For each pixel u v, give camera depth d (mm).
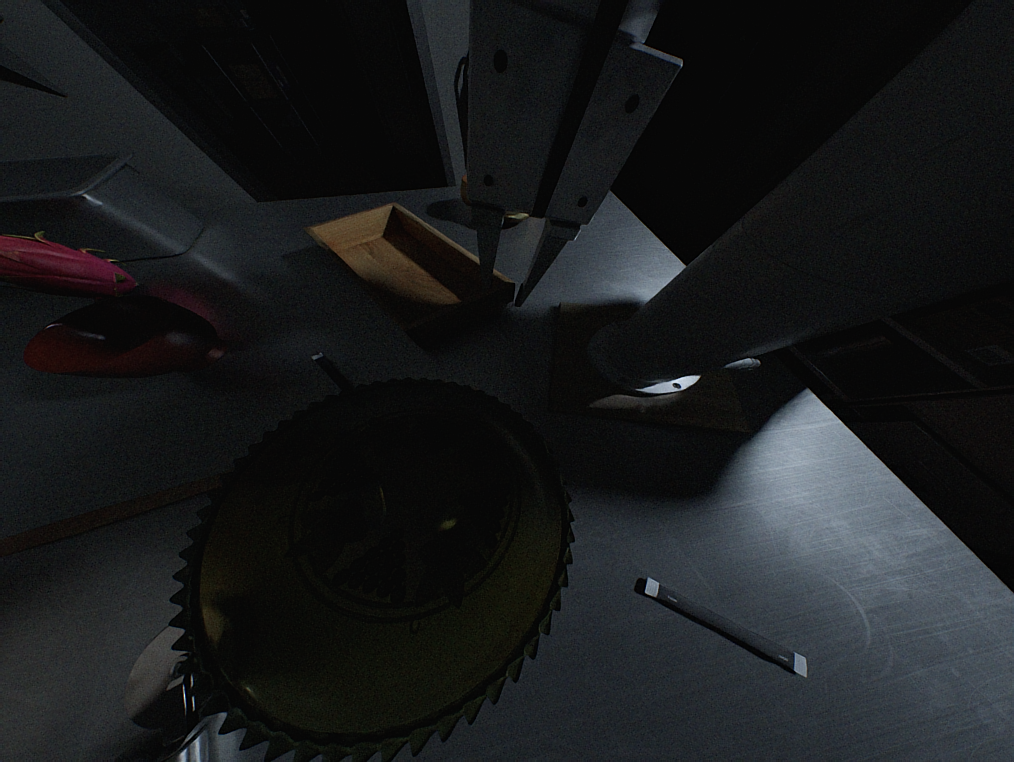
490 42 85
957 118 52
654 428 212
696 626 149
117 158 290
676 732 128
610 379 216
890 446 861
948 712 131
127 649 145
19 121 914
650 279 313
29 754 126
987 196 54
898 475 860
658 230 1844
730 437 208
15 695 137
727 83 2904
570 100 95
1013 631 147
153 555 169
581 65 86
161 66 2439
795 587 158
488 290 234
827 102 1257
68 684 138
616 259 334
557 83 95
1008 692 134
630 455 201
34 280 242
